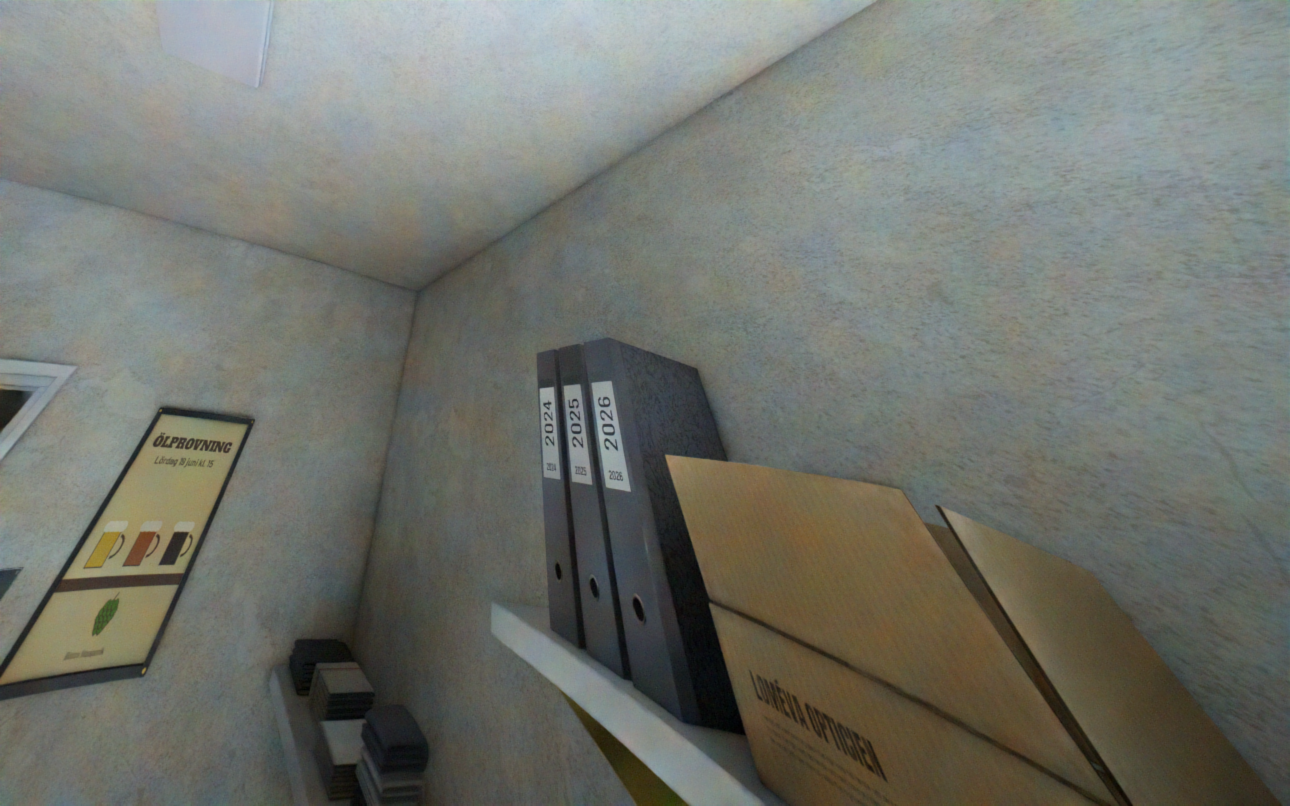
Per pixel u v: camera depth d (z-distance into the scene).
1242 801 0.374
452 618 1.190
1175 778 0.353
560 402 0.788
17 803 1.285
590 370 0.744
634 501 0.592
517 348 1.381
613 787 0.750
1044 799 0.336
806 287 0.720
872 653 0.393
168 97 1.347
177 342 1.872
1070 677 0.355
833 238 0.715
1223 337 0.465
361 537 1.784
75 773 1.325
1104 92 0.566
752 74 0.983
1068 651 0.370
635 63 1.001
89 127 1.545
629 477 0.609
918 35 0.739
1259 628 0.428
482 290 1.782
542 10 0.921
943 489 0.545
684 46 0.946
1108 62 0.575
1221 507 0.445
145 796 1.348
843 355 0.650
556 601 0.649
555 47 0.994
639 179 1.183
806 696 0.417
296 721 1.264
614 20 0.917
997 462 0.523
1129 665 0.397
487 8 0.935
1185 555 0.449
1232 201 0.487
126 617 1.451
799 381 0.682
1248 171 0.489
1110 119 0.554
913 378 0.588
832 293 0.687
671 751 0.461
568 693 0.564
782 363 0.709
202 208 1.992
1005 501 0.513
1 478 1.500
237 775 1.417
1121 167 0.535
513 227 1.743
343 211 1.833
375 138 1.377
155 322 1.880
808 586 0.428
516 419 1.246
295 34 1.069
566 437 0.736
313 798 1.042
